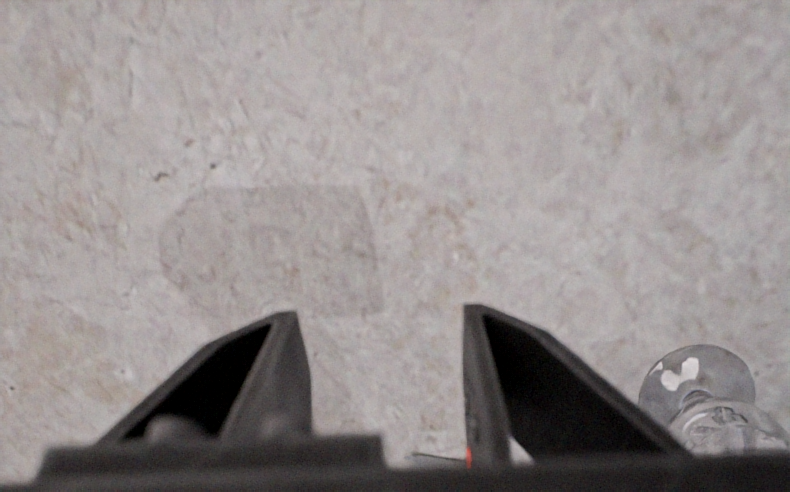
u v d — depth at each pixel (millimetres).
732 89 374
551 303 446
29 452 596
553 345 90
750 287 417
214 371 93
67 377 552
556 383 93
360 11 393
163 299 503
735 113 378
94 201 479
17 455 601
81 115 454
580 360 89
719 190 397
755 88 371
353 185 438
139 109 444
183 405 90
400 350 482
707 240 410
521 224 428
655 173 400
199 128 442
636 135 393
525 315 453
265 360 86
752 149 384
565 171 409
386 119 416
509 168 415
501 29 383
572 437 96
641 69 378
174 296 500
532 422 104
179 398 89
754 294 418
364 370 495
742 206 398
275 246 467
